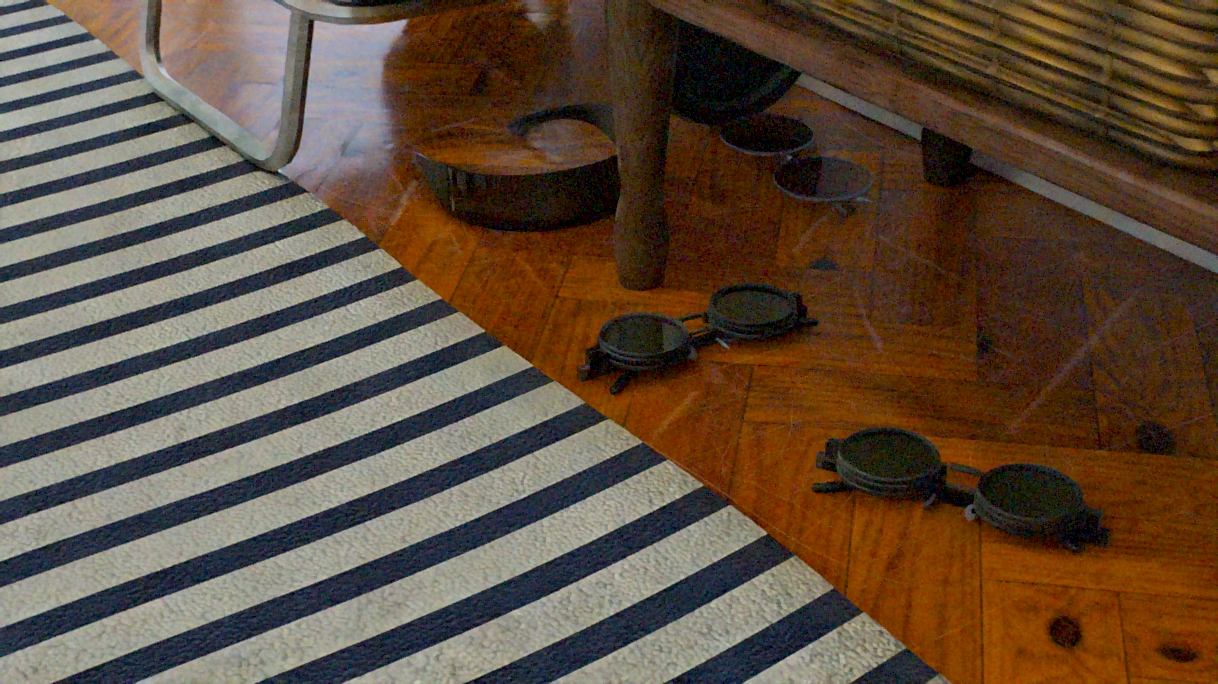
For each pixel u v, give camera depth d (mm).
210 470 966
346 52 1515
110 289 1137
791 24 981
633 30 1071
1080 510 920
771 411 1035
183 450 983
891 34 928
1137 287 1160
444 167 1228
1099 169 828
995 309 1136
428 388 1034
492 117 1398
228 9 1604
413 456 975
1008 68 876
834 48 951
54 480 963
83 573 895
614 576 884
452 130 1377
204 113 1342
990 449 1001
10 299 1130
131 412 1016
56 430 1003
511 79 1463
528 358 1087
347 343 1078
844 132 1370
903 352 1091
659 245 1143
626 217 1137
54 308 1118
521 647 839
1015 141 864
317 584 882
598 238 1222
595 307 1140
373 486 951
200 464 971
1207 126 801
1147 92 811
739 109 1372
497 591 875
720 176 1305
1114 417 1029
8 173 1284
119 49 1522
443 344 1077
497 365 1056
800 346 1098
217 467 969
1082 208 1248
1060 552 921
